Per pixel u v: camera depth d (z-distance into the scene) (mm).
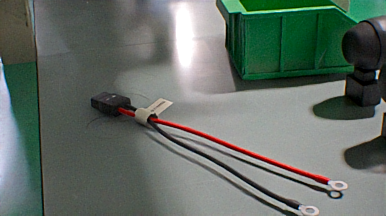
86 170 479
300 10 589
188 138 518
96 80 645
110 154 500
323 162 473
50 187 459
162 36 765
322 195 432
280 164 458
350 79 566
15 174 476
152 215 420
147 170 474
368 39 527
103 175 471
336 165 468
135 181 461
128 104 560
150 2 911
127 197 442
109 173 473
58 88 630
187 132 528
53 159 497
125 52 719
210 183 453
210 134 523
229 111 562
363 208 416
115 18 845
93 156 498
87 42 758
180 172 469
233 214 417
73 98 605
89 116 567
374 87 550
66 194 449
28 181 466
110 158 494
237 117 550
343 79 616
